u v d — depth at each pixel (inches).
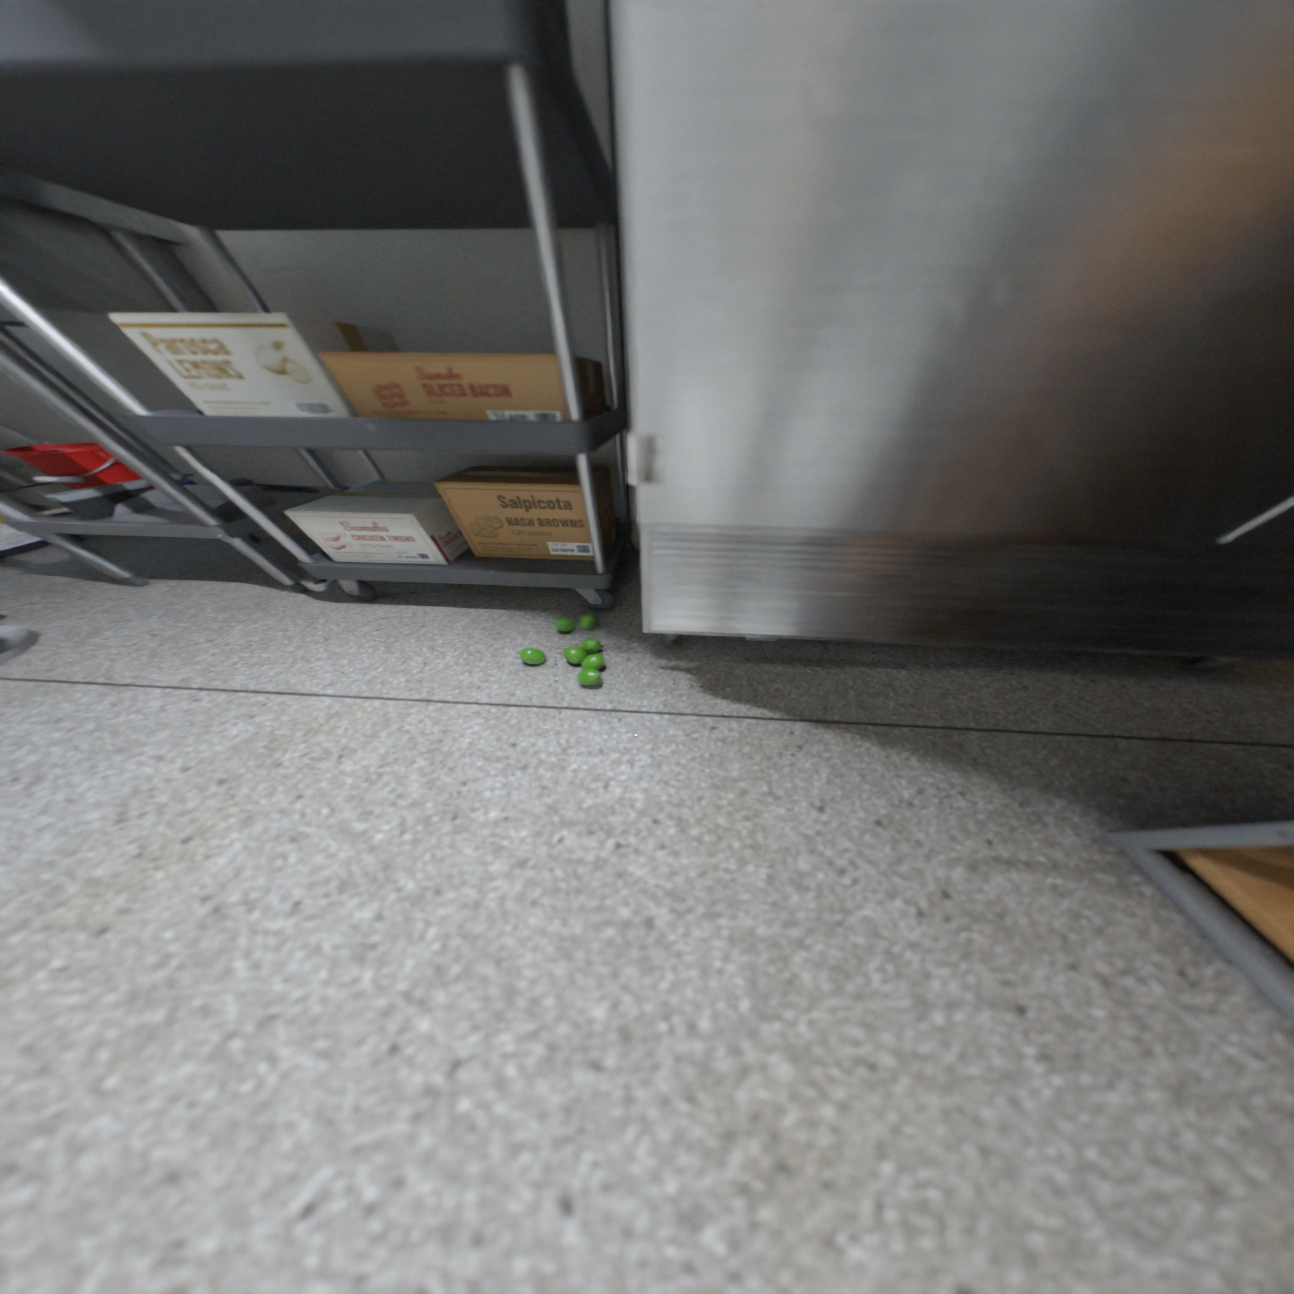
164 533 31.56
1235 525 14.06
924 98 6.79
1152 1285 9.34
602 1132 11.16
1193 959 14.66
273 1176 10.49
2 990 13.59
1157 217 7.81
